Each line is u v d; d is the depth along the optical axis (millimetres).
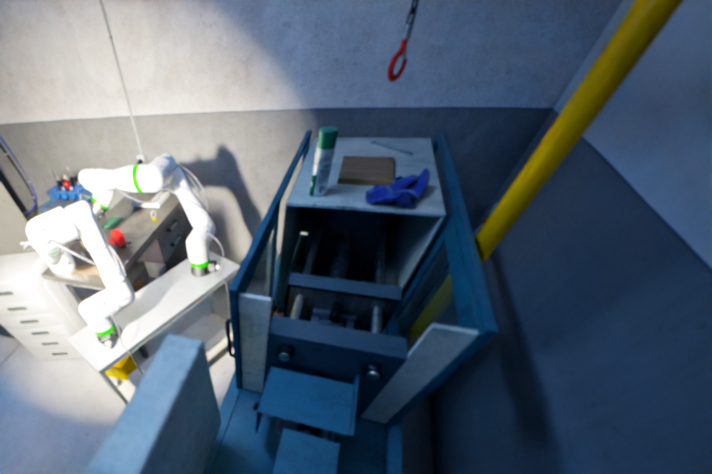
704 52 747
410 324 2378
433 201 942
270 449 1033
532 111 1399
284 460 754
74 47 1831
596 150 1065
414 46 1366
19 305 1992
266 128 1864
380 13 1318
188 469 717
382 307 918
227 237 2656
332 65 1521
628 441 761
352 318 973
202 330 2249
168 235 2307
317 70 1558
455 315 1890
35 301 1958
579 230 1074
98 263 1295
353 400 811
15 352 2695
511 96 1385
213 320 2442
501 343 1381
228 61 1650
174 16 1563
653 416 717
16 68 2045
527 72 1304
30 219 3342
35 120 2330
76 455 2021
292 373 893
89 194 2543
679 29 825
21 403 2339
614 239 927
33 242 1085
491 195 1740
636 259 843
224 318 2652
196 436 715
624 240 892
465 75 1384
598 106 563
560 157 645
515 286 1373
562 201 1189
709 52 735
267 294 1512
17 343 2765
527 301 1271
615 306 879
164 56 1726
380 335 791
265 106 1770
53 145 2466
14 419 2254
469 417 1492
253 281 2916
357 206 970
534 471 1034
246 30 1519
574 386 958
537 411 1084
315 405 822
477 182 1713
